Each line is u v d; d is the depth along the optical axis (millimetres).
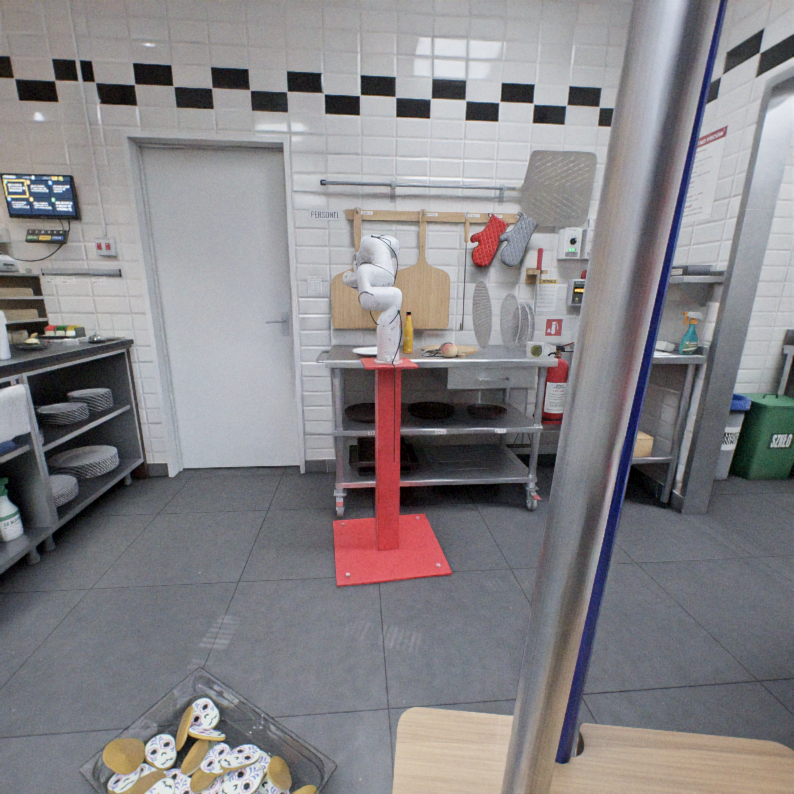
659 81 93
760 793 232
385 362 1711
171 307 2578
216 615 1568
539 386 2186
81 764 1071
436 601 1649
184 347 2647
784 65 1741
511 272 2592
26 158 2222
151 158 2363
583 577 132
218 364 2692
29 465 1785
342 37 2201
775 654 1419
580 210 2489
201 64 2179
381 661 1378
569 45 2298
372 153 2355
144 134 2227
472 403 2714
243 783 976
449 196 2447
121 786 985
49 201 2238
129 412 2555
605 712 1216
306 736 1143
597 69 2340
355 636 1477
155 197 2415
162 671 1335
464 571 1829
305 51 2203
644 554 1961
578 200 2467
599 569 200
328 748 1113
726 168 2020
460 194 2450
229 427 2806
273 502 2415
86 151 2236
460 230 2502
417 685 1295
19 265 2351
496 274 2587
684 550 1994
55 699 1240
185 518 2236
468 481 2284
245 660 1377
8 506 1737
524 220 2423
